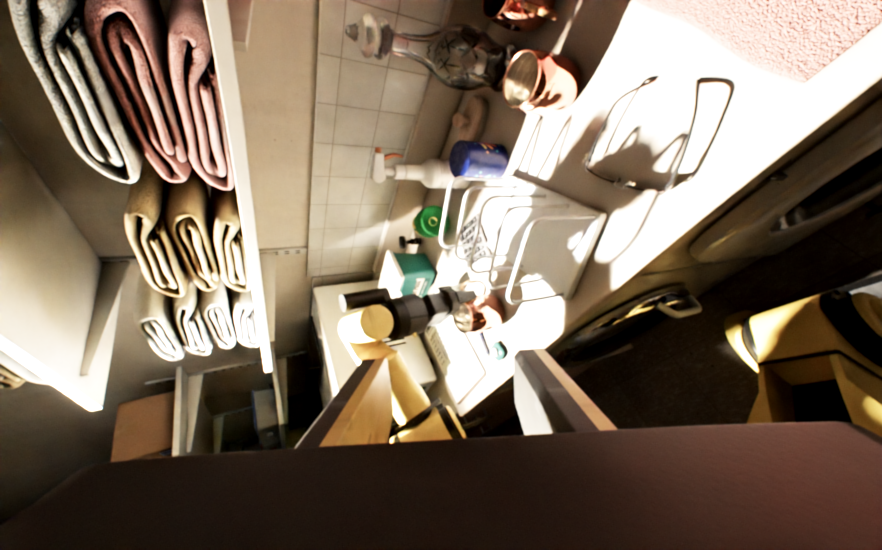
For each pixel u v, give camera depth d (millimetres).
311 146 824
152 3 403
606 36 508
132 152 444
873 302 546
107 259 858
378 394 90
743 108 383
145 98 412
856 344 531
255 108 711
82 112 392
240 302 757
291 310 1345
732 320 1033
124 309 1024
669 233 461
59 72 360
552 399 69
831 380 544
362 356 663
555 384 76
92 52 369
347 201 992
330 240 1096
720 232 607
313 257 1131
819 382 555
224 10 315
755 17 365
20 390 1148
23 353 560
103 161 437
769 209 553
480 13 705
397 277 1016
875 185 694
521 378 91
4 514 1892
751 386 1142
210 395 1671
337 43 663
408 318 657
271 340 862
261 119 732
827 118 334
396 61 730
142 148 443
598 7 515
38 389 1176
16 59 543
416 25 689
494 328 796
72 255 728
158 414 1291
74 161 675
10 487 1669
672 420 1375
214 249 651
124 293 976
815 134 351
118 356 1186
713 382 1234
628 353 1508
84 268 768
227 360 1469
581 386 1757
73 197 726
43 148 643
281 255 1082
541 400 72
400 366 637
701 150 420
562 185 608
